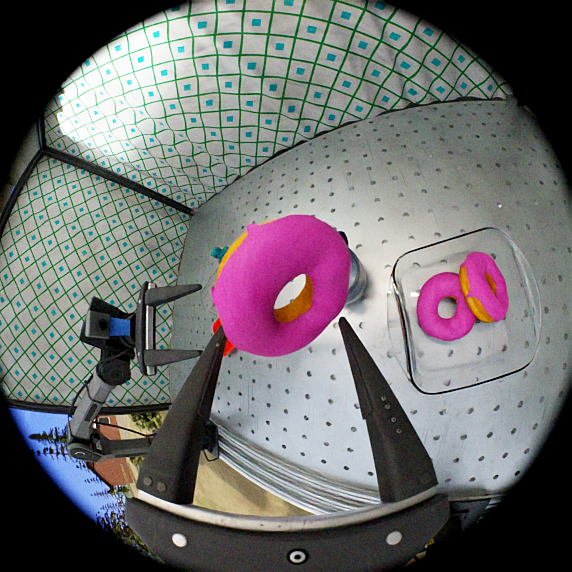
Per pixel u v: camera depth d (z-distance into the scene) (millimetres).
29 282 254
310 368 349
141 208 678
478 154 191
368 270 322
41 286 303
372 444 65
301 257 96
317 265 106
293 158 514
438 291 209
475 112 172
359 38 145
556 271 89
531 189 116
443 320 200
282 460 333
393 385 252
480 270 151
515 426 90
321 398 321
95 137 313
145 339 207
